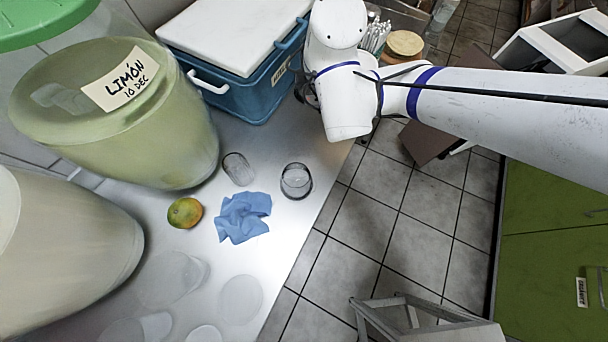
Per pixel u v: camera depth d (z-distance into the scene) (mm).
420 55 799
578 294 829
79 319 431
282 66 583
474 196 1495
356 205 1428
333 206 1418
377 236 1346
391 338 650
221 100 608
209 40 471
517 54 1094
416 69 365
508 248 1195
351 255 1290
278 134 646
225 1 538
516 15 2518
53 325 426
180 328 432
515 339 957
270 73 540
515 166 1426
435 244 1341
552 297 902
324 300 1183
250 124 657
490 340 600
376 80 365
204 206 541
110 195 542
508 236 1230
